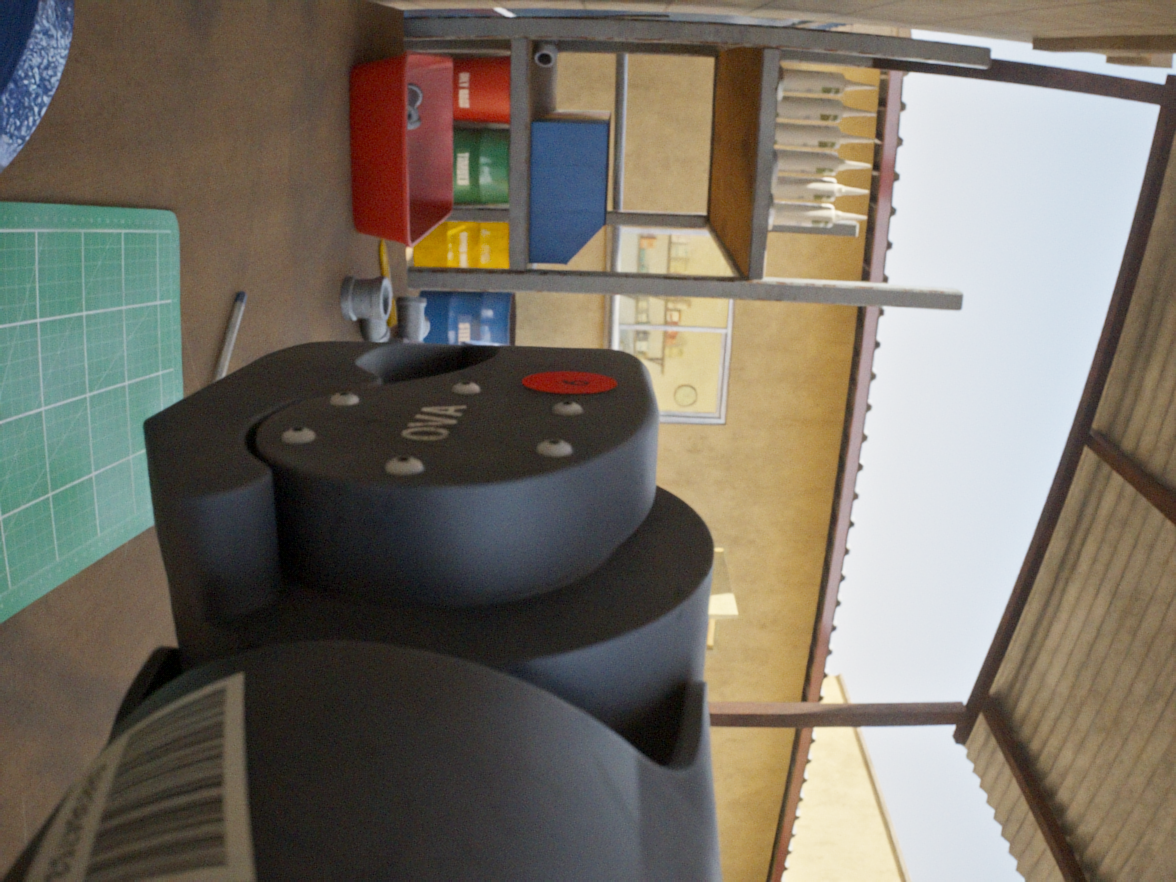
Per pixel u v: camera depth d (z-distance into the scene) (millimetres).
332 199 1015
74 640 506
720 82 2027
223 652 83
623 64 2131
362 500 86
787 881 8708
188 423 103
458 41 2071
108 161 527
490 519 88
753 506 6343
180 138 625
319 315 993
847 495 5793
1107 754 2122
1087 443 2432
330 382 124
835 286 1508
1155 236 2253
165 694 72
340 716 63
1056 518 2513
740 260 1665
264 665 70
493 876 52
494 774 61
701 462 6235
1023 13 1559
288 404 113
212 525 82
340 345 152
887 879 8671
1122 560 2246
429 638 83
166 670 95
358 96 1044
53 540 482
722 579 6060
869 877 8712
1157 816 1841
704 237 9817
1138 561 2167
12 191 428
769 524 6389
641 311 10137
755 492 6304
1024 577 2591
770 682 6880
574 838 59
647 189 5591
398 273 1368
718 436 6163
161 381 619
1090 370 2388
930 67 2084
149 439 96
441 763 60
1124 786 2006
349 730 61
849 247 5674
